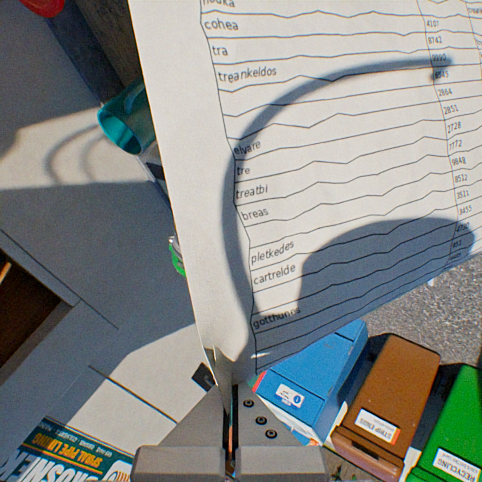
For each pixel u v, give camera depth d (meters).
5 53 0.517
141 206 0.773
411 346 2.810
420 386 2.623
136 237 0.784
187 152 0.126
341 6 0.152
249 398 0.137
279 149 0.140
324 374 2.872
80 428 1.063
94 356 0.789
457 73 0.179
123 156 0.711
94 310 0.753
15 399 0.683
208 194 0.130
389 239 0.161
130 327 1.122
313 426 2.702
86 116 0.637
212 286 0.131
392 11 0.163
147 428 1.280
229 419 0.132
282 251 0.142
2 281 0.846
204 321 0.129
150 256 0.827
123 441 1.207
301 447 0.113
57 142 0.611
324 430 2.938
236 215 0.134
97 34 0.590
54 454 1.012
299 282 0.146
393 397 2.618
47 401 0.737
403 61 0.165
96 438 1.117
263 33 0.137
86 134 0.645
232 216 0.134
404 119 0.164
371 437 2.491
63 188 0.639
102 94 0.636
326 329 0.158
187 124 0.126
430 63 0.172
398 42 0.164
